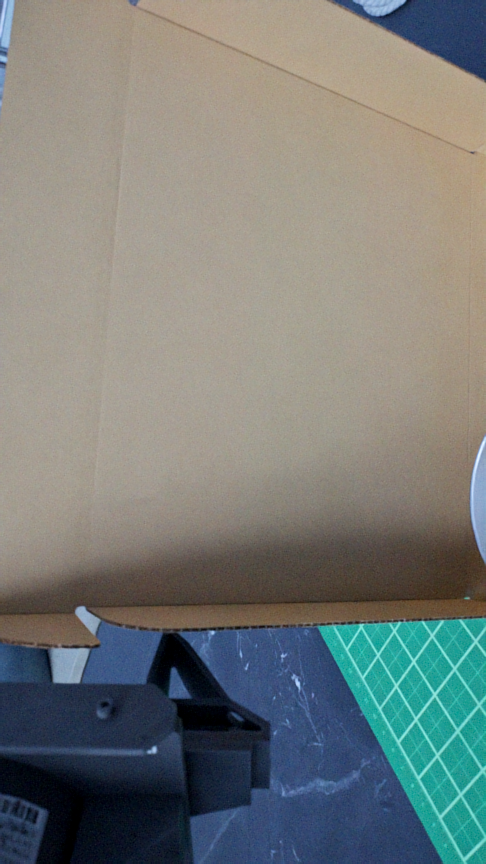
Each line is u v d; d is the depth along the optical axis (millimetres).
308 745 532
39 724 172
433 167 354
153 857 179
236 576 276
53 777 185
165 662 239
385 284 330
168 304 271
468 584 342
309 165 312
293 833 537
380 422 321
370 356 321
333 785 500
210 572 270
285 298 299
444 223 355
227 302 284
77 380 249
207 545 271
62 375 247
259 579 281
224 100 292
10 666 1362
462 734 396
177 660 249
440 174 356
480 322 362
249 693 618
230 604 273
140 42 274
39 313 244
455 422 347
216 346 280
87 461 249
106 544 250
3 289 239
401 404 329
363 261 324
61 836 177
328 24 279
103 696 180
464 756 393
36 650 1423
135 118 270
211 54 290
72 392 248
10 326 239
